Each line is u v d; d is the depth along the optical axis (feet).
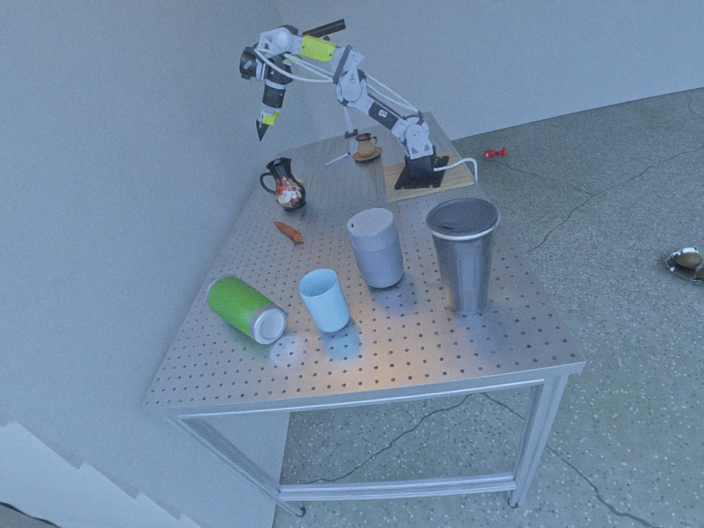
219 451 2.347
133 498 1.961
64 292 1.822
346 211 3.048
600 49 8.045
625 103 8.801
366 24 8.165
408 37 8.292
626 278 4.530
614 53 8.062
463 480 2.691
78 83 2.123
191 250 3.072
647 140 7.054
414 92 9.142
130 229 2.398
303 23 8.221
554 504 2.897
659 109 8.008
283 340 2.030
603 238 5.244
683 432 2.936
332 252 2.606
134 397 2.151
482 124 9.567
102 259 2.117
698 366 3.333
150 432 2.214
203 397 1.860
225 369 1.980
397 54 8.563
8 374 1.457
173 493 2.280
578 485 2.945
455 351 1.631
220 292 2.131
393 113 2.731
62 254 1.850
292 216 3.287
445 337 1.711
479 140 9.478
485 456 3.417
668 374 3.396
